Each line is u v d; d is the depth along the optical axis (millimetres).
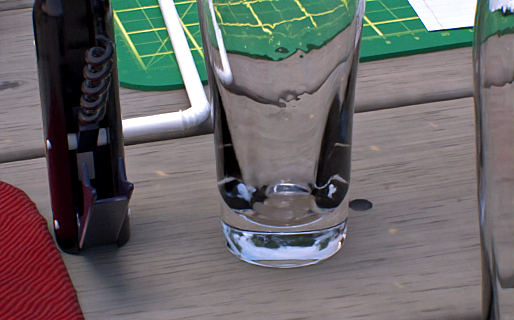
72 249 463
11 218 479
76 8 436
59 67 433
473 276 448
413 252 461
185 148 527
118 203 421
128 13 635
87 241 455
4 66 595
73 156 462
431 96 567
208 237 472
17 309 432
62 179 452
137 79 575
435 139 529
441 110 550
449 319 432
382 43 601
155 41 608
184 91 570
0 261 456
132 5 644
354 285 445
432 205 487
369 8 634
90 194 414
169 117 533
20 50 609
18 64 596
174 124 533
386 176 505
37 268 451
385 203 489
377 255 460
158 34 614
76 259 462
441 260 457
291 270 453
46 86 439
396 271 452
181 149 527
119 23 626
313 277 450
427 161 514
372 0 642
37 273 449
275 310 434
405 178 504
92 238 453
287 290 444
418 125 539
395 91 566
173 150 526
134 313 434
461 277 448
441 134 533
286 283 447
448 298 438
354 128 538
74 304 434
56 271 449
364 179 504
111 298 442
